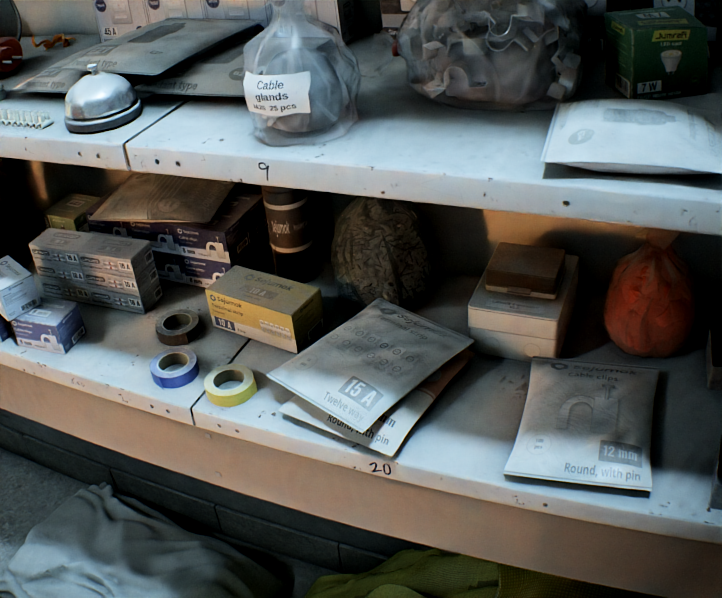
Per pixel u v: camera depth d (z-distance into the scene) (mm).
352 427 811
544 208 601
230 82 843
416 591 1241
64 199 1340
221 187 1186
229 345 1040
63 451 1935
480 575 1161
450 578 1196
